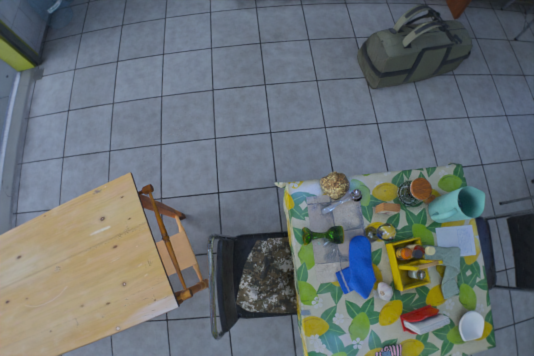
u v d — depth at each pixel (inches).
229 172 75.07
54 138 77.00
